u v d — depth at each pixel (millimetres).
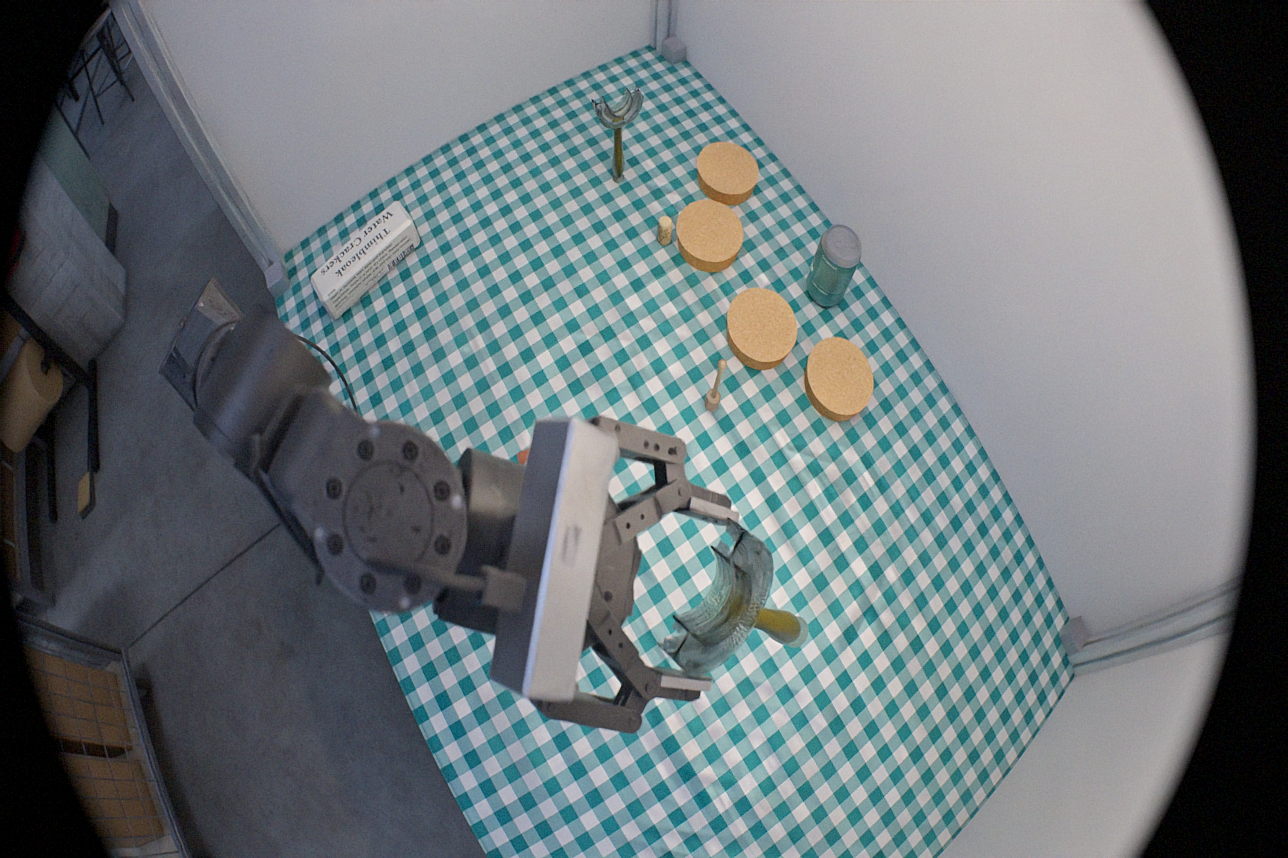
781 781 678
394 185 992
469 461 273
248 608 1438
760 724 705
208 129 648
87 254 1513
